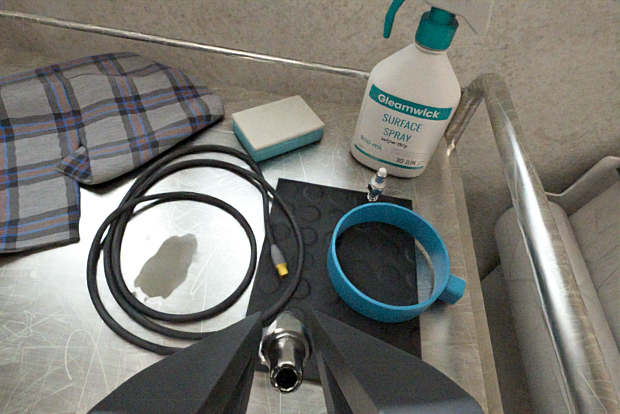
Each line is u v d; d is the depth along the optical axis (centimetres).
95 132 41.1
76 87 43.3
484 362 33.1
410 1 45.1
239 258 34.5
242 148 43.4
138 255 33.7
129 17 51.6
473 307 36.3
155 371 8.1
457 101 35.2
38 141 40.0
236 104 48.1
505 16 45.0
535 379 48.8
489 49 48.4
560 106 53.6
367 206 35.7
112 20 52.3
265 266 33.9
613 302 51.0
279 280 33.1
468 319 33.2
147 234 35.1
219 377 7.9
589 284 51.7
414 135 37.7
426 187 42.6
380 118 37.7
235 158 42.3
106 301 30.8
